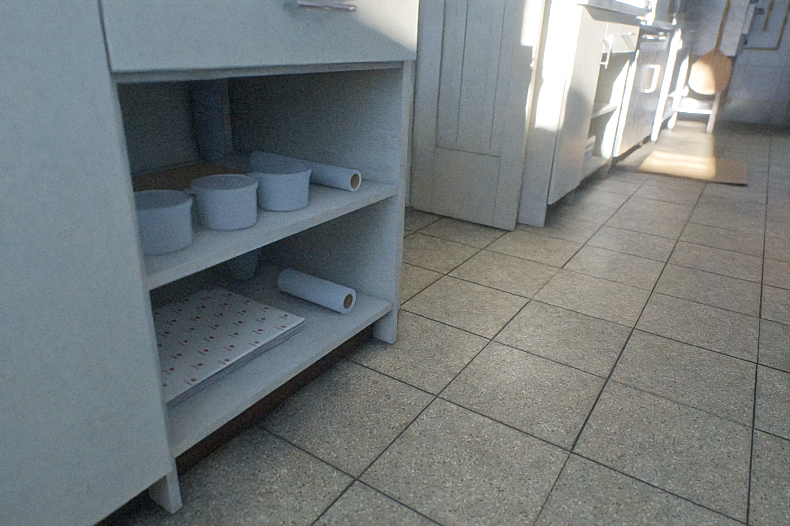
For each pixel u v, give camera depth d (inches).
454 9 82.27
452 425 44.30
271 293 54.53
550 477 39.44
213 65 28.67
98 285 26.25
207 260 32.79
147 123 50.33
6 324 23.18
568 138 88.30
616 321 61.71
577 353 55.14
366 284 54.83
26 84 21.62
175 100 52.17
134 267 27.65
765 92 217.81
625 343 57.40
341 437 42.52
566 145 88.31
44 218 23.43
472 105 85.46
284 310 51.35
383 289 53.79
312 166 47.80
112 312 27.23
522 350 55.38
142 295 28.45
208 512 35.51
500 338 57.33
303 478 38.49
